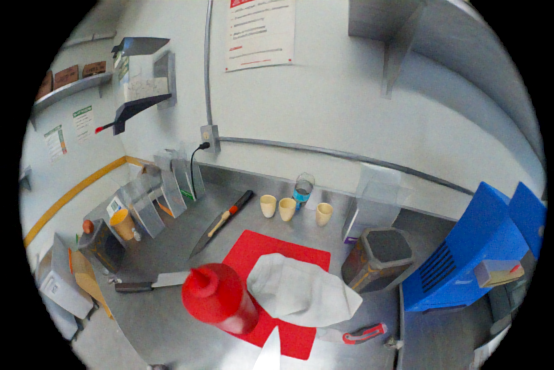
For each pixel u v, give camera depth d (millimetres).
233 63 381
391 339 159
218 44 352
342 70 309
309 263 355
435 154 308
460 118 210
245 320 160
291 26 268
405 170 361
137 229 399
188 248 379
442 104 227
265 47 327
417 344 124
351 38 245
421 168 350
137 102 355
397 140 348
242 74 401
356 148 411
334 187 506
